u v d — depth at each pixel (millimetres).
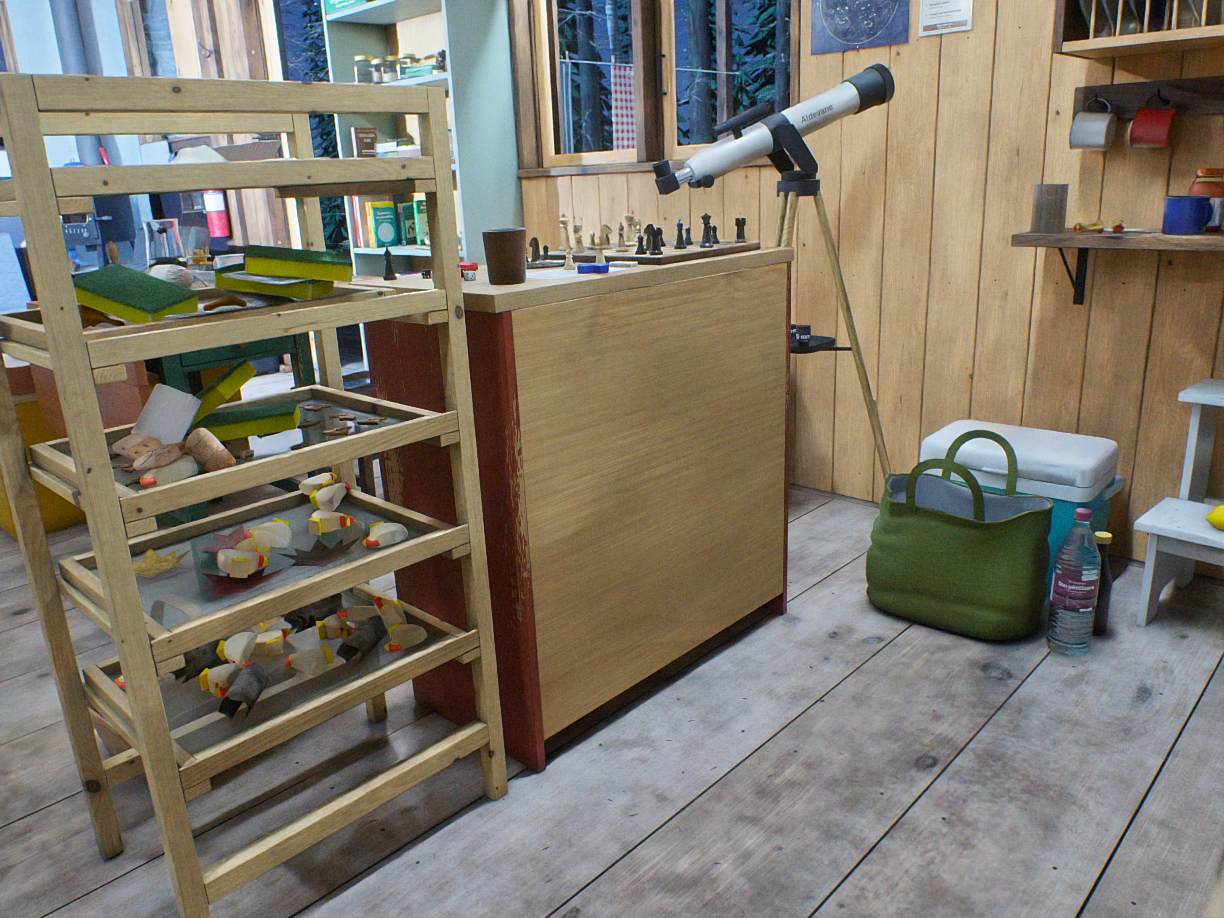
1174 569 2100
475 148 3407
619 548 1680
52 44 5839
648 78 3083
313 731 1785
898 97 2488
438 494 1627
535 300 1429
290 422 1331
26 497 1285
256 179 1076
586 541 1611
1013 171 2330
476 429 1501
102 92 942
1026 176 2312
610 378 1583
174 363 2203
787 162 2369
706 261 1722
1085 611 1882
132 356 1009
